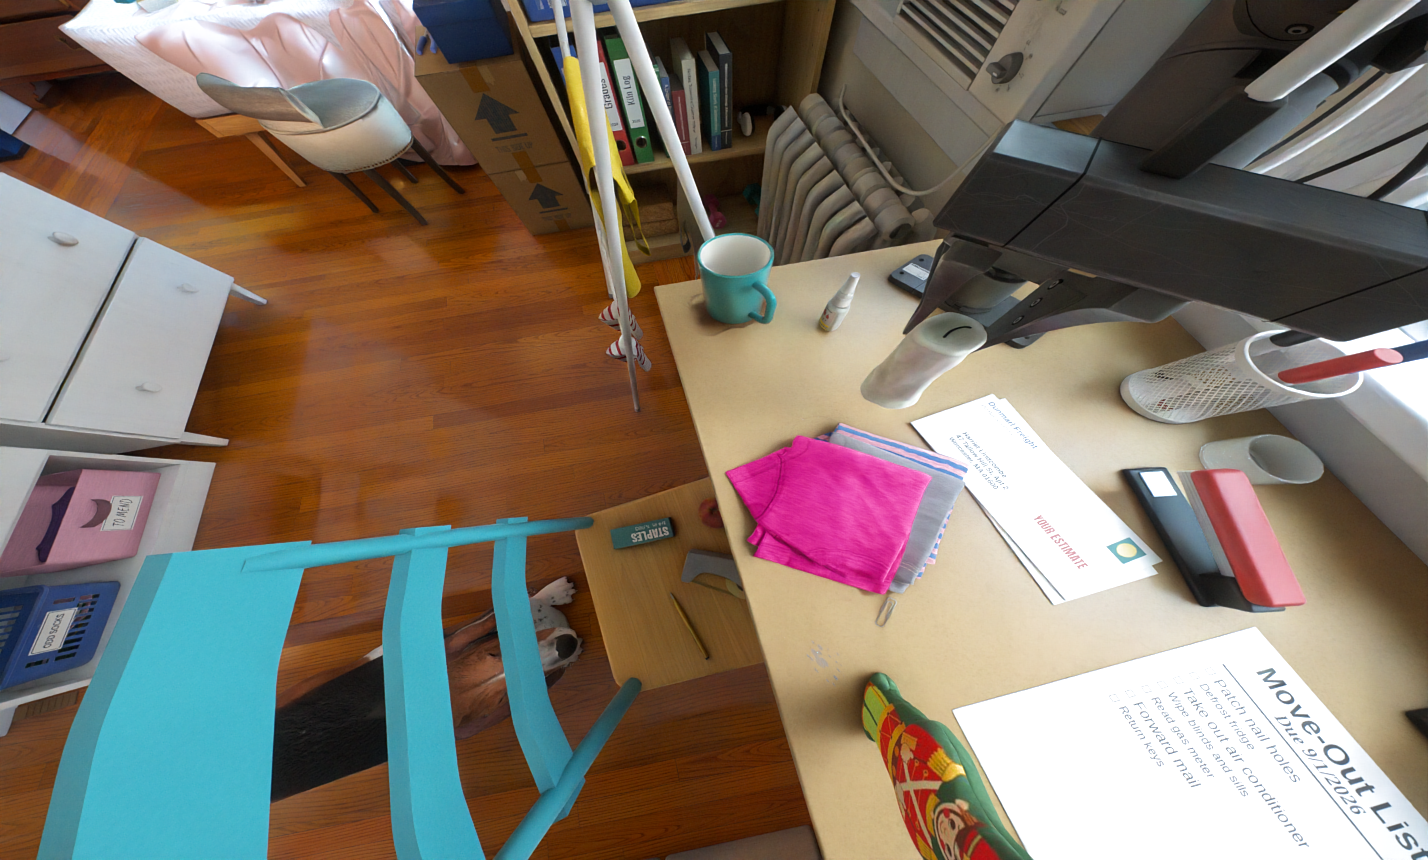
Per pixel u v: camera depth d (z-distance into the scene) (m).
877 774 0.270
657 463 1.120
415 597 0.325
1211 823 0.251
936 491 0.330
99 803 0.162
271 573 0.242
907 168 0.777
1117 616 0.302
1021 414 0.376
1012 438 0.363
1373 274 0.084
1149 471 0.341
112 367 1.001
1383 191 0.123
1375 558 0.310
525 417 1.205
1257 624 0.295
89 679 0.861
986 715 0.280
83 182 1.871
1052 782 0.263
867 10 0.668
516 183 1.309
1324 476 0.338
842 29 0.842
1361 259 0.083
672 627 0.560
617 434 1.165
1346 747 0.263
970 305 0.408
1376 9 0.061
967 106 0.538
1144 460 0.352
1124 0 0.354
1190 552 0.312
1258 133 0.119
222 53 1.235
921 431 0.370
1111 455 0.355
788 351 0.420
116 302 1.045
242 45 1.243
